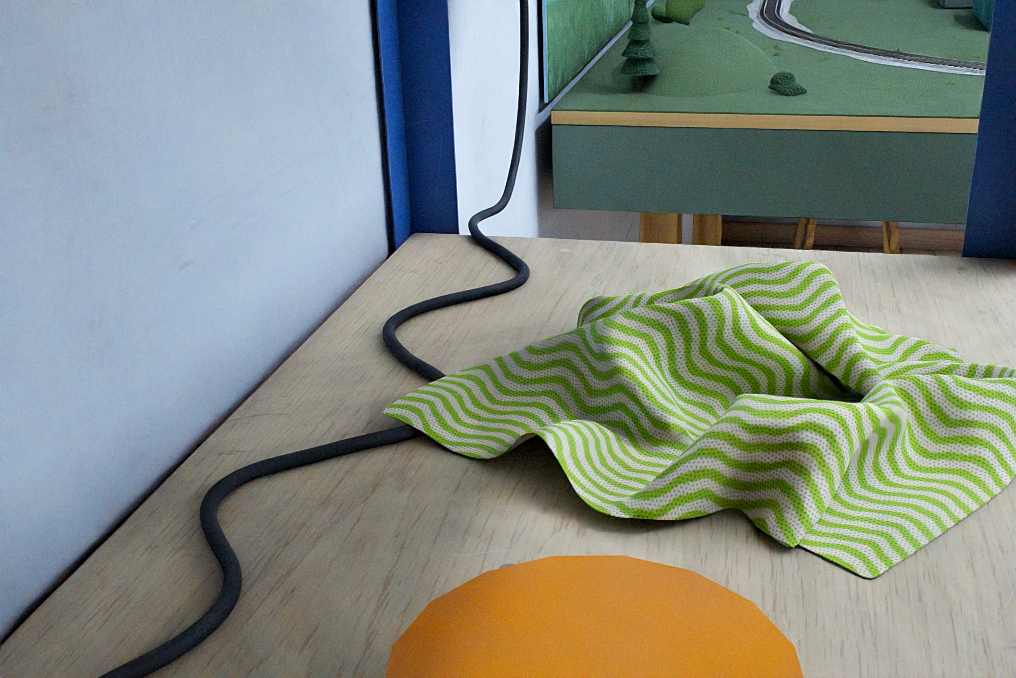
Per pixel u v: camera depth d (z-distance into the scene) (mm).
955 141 1153
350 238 754
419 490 512
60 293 458
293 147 660
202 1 550
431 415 561
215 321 583
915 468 511
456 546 471
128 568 464
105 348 490
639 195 1252
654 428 539
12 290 429
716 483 478
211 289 577
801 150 1192
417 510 497
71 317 466
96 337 483
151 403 529
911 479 504
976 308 683
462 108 984
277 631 424
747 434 473
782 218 3626
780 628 415
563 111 1235
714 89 1278
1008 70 717
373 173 787
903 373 576
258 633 423
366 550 470
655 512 471
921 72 1352
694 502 475
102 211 482
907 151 1168
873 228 3559
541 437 504
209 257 573
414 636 349
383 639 417
